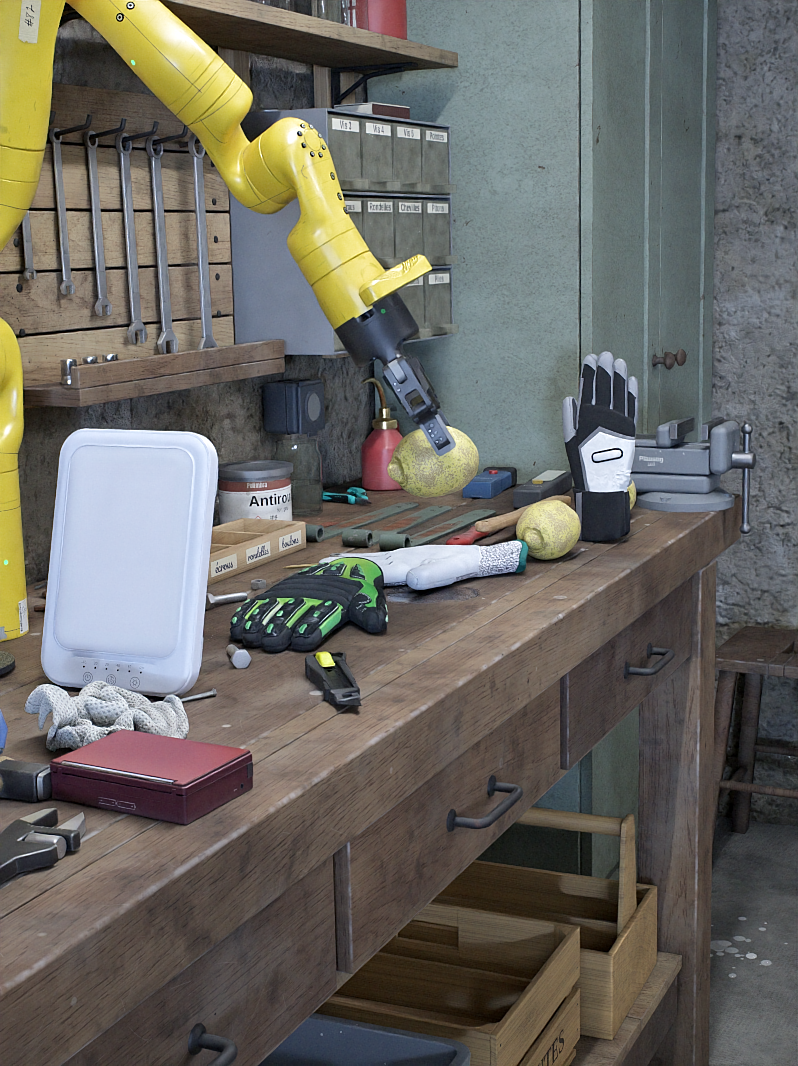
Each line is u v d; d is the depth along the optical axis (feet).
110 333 6.265
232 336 7.110
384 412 8.190
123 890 3.180
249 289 7.168
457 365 8.524
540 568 6.184
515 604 5.590
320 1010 5.935
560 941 6.493
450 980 6.793
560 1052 6.361
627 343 8.840
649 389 9.201
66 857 3.361
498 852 8.946
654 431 9.349
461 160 8.307
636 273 8.919
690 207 9.891
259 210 5.157
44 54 4.719
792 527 10.782
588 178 8.044
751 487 10.843
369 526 7.178
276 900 3.748
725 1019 8.436
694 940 7.509
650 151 8.938
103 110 6.138
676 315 9.740
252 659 4.925
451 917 6.736
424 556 5.966
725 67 10.436
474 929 6.700
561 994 6.335
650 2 8.772
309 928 3.913
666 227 9.328
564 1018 6.391
